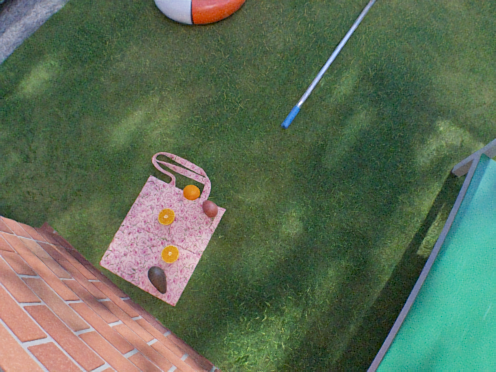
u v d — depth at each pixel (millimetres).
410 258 1181
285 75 1451
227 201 1254
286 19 1568
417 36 1546
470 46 1536
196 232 1202
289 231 1216
